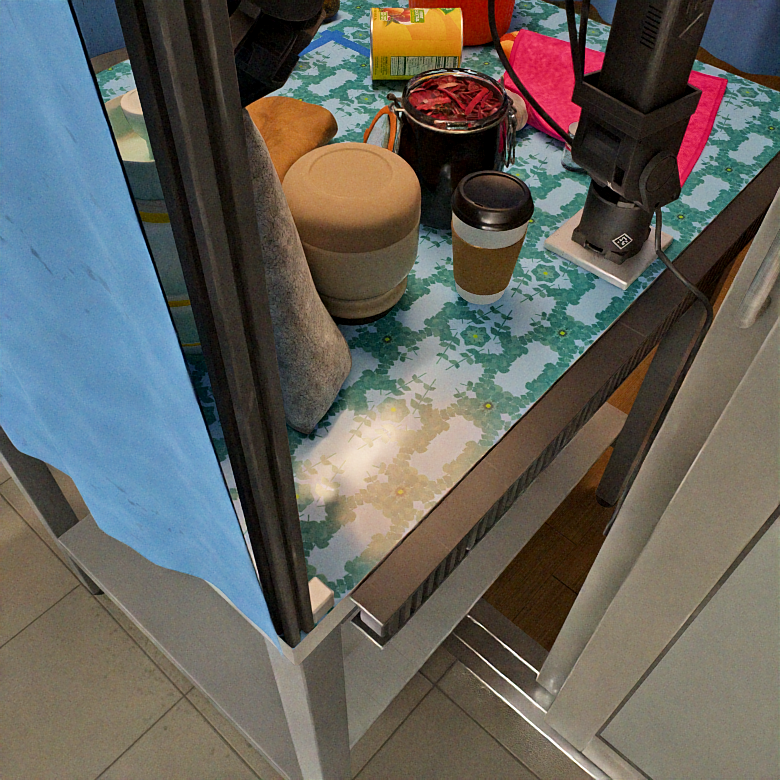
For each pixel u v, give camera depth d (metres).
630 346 0.658
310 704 0.620
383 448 0.583
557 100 0.890
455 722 1.287
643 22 0.537
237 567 0.426
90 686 1.312
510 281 0.701
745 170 0.815
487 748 1.263
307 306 0.551
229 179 0.225
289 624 0.456
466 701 1.309
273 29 0.397
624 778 1.194
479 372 0.632
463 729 1.281
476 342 0.653
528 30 0.998
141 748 1.252
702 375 0.681
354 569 0.521
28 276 0.326
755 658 0.813
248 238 0.243
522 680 1.331
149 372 0.318
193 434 0.317
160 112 0.207
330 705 0.671
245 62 0.397
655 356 1.222
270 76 0.399
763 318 0.606
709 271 0.731
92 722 1.276
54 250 0.302
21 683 1.313
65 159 0.241
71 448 0.449
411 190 0.585
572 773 1.242
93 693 1.305
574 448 1.356
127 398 0.369
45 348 0.372
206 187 0.218
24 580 1.430
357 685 1.093
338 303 0.641
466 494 0.563
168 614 1.152
